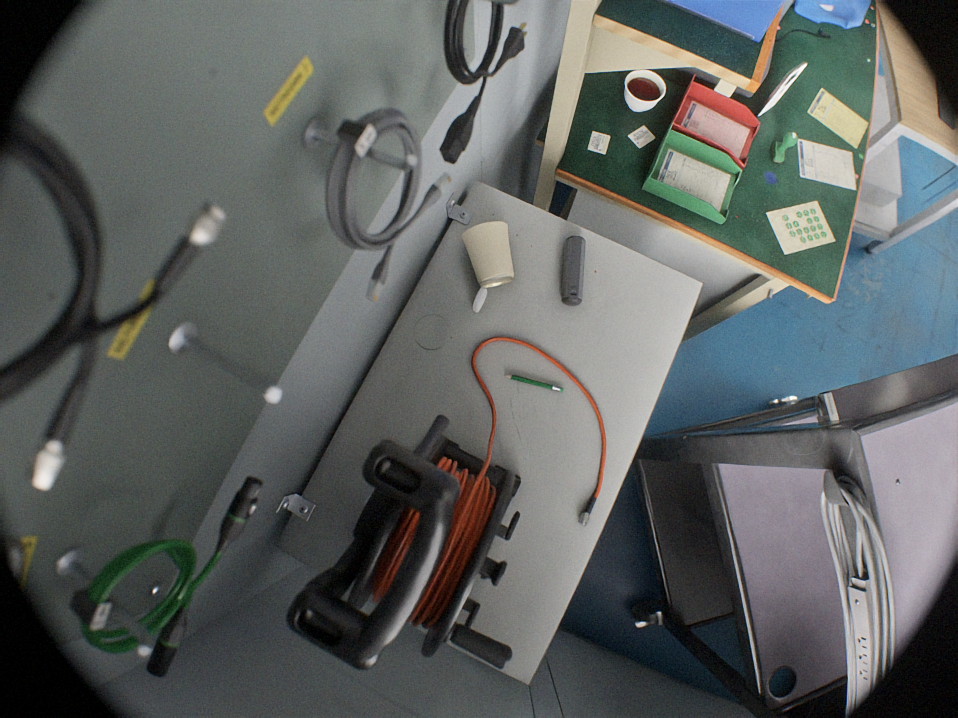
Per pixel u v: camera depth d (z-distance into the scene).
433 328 0.767
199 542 0.480
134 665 0.431
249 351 0.391
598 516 0.697
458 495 0.402
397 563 0.464
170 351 0.298
